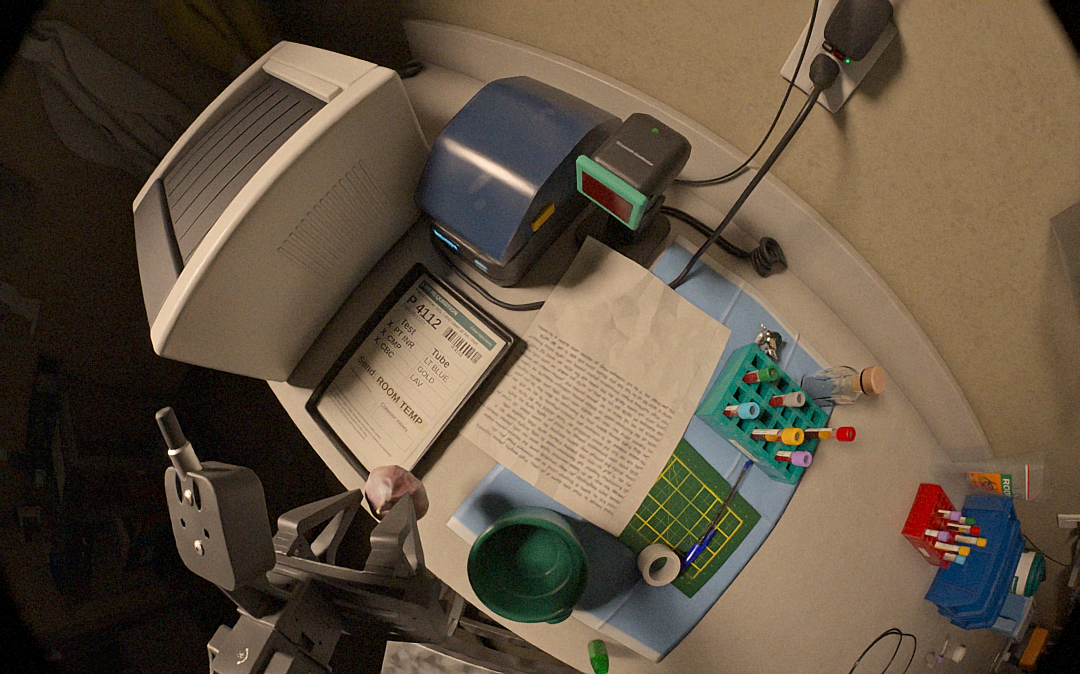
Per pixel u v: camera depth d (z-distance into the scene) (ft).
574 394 1.177
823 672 0.749
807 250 1.142
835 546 0.965
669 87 1.076
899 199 0.686
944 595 0.628
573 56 1.219
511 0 1.078
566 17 1.039
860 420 1.112
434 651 1.039
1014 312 0.420
